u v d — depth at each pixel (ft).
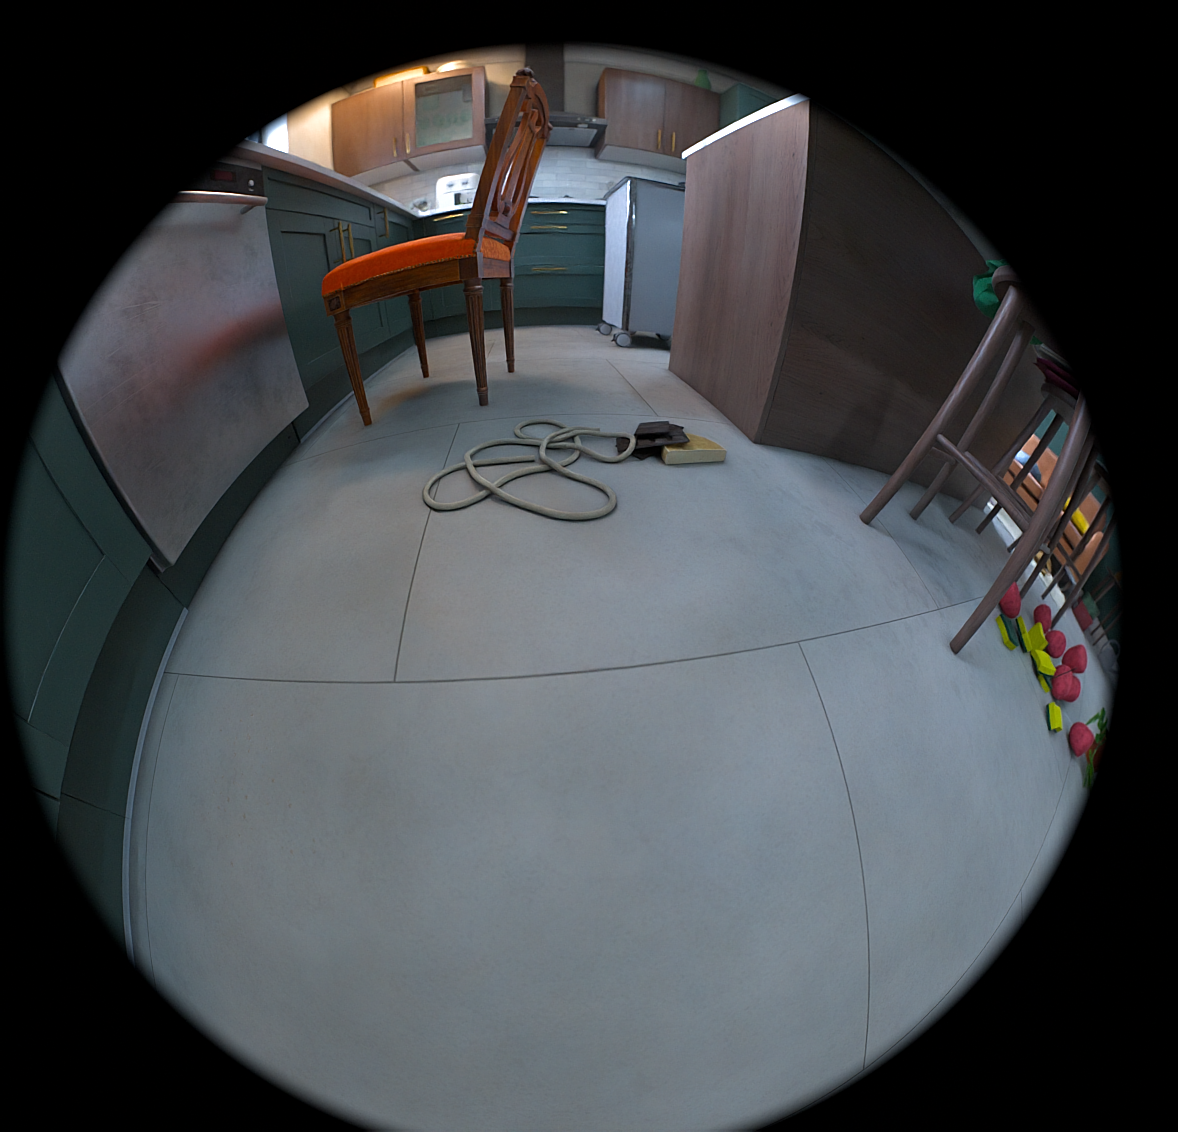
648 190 1.962
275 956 0.372
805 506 1.693
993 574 1.491
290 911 0.508
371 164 1.744
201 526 1.316
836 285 1.016
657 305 3.515
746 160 0.636
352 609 1.224
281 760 0.830
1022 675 0.813
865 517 1.631
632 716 0.992
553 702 1.021
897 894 0.453
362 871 0.660
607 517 1.535
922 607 1.231
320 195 0.917
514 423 2.182
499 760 0.910
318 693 0.999
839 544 1.500
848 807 0.726
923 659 1.033
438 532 1.483
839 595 1.276
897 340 1.170
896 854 0.557
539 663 1.101
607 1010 0.429
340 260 1.705
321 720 0.940
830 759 0.843
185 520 1.017
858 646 1.106
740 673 1.066
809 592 1.284
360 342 2.805
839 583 1.322
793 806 0.771
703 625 1.186
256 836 0.638
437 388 2.868
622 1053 0.314
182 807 0.590
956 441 1.732
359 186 1.196
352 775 0.842
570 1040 0.358
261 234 0.663
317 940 0.470
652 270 3.051
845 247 0.748
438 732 0.953
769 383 1.761
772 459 2.028
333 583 1.309
